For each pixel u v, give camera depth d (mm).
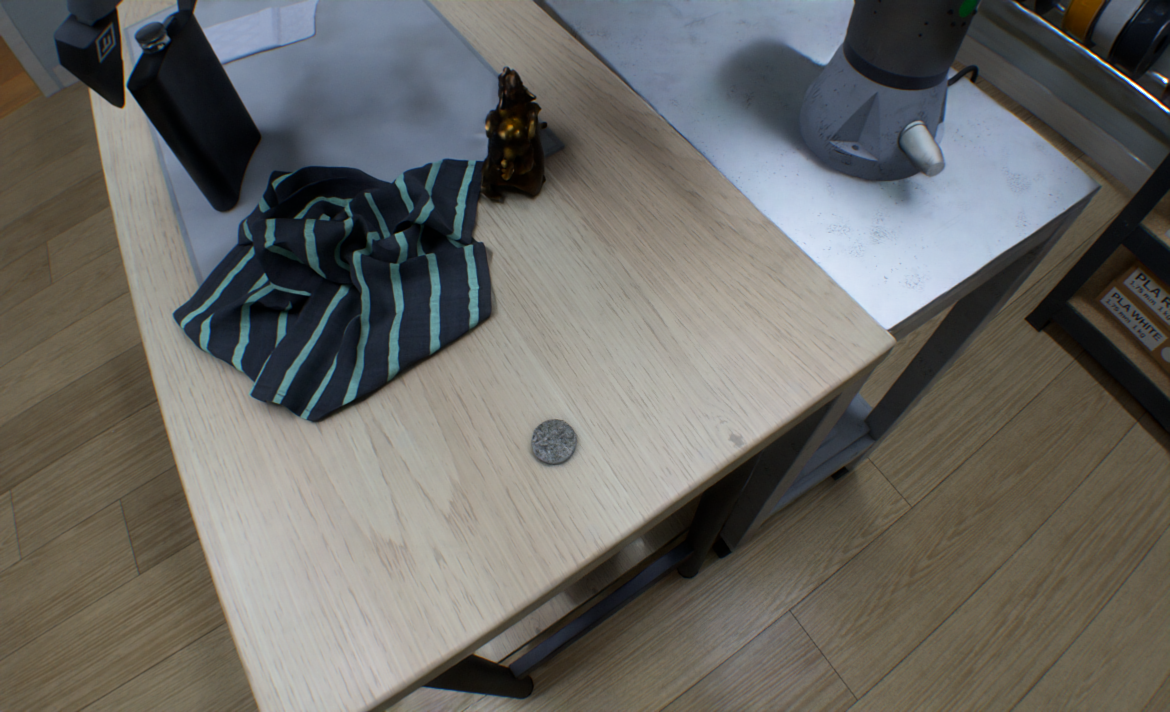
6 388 1359
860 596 1077
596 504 369
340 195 471
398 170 508
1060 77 1558
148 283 467
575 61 574
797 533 1137
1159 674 964
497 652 858
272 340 433
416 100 551
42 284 1514
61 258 1555
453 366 419
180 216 496
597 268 455
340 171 476
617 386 407
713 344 420
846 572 1099
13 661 1047
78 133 1819
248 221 461
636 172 501
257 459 391
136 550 1161
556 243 468
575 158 511
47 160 1766
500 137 451
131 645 1070
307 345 417
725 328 425
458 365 420
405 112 544
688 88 605
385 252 434
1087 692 966
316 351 414
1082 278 1167
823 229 512
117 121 573
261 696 322
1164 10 1121
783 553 1121
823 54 626
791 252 455
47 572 1138
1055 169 539
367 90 562
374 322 434
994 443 1203
